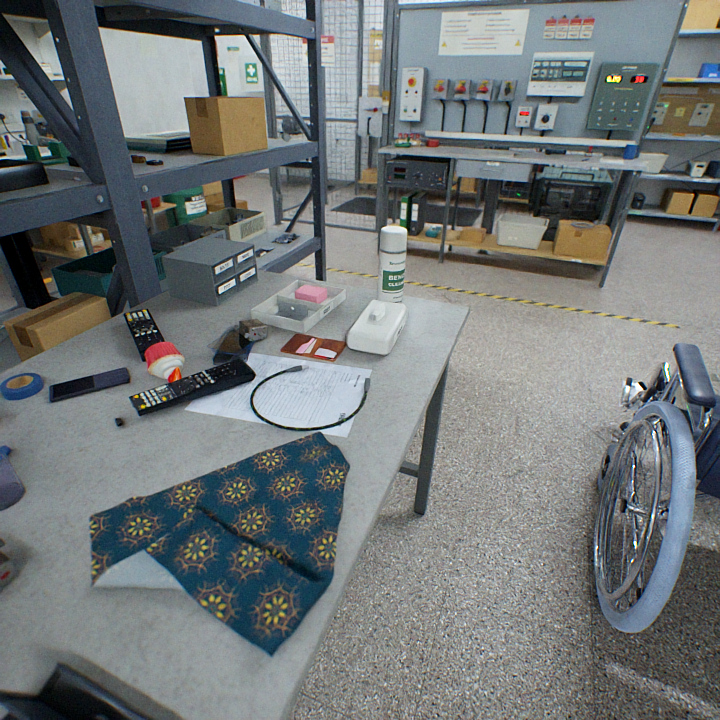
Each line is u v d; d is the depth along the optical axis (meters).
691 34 4.170
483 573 1.351
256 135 1.706
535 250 3.481
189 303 1.147
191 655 0.440
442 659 1.145
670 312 2.984
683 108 4.681
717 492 1.049
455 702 1.065
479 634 1.199
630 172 3.235
